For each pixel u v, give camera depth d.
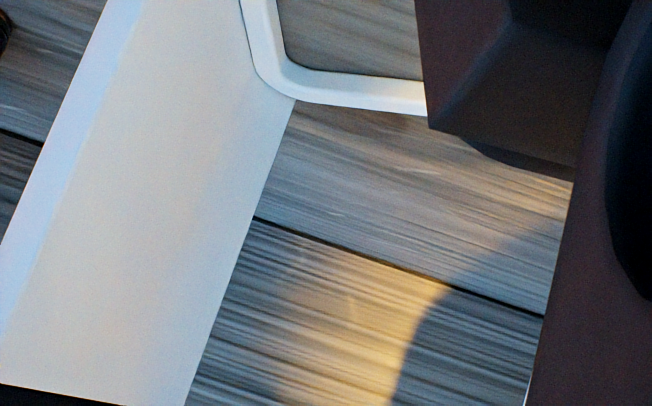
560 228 0.383
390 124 0.357
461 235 0.408
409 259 0.437
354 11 0.313
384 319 0.436
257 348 0.428
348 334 0.433
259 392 0.423
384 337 0.434
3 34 0.365
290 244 0.441
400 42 0.319
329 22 0.320
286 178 0.409
